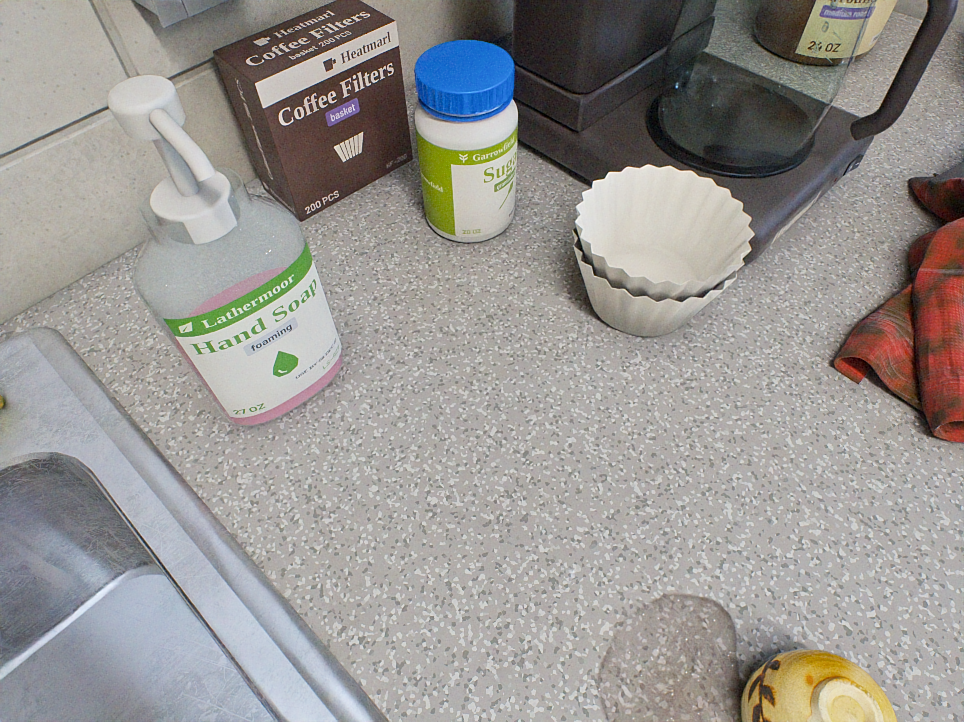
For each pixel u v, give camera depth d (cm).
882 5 59.8
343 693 31.4
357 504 37.7
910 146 56.8
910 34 68.2
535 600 34.2
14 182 42.0
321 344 39.4
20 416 41.4
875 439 39.6
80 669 48.2
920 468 38.4
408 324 45.7
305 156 48.6
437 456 39.4
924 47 38.2
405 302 47.0
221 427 41.0
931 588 34.2
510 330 45.2
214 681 47.5
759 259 48.9
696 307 41.2
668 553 35.6
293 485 38.5
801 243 49.9
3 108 39.2
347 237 51.2
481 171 44.5
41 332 45.4
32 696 47.2
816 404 41.1
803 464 38.7
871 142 52.3
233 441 40.3
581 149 51.7
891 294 46.6
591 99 49.5
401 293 47.5
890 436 39.7
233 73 44.0
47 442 40.3
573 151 52.5
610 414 41.0
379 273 48.8
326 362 40.8
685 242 45.8
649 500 37.5
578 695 31.5
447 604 34.2
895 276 47.6
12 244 44.1
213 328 32.6
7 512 41.6
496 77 40.8
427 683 31.9
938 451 39.0
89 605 50.9
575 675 32.0
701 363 43.2
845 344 42.9
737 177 47.6
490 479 38.5
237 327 33.5
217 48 47.0
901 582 34.4
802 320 45.3
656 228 46.5
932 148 56.6
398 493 38.0
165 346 45.0
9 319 46.7
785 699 27.5
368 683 32.0
